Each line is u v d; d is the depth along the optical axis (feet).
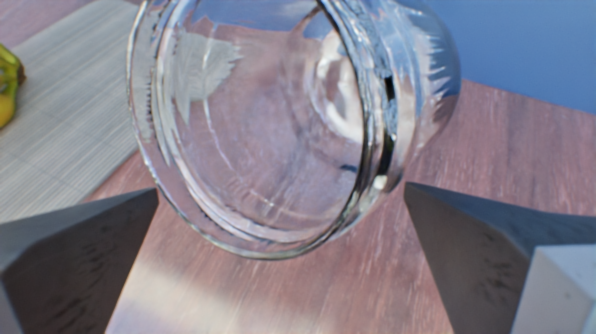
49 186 0.901
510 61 1.145
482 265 0.222
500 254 0.202
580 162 1.053
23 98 1.077
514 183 0.996
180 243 0.842
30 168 0.930
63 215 0.255
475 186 0.983
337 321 0.757
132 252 0.313
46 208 0.865
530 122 1.143
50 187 0.900
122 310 0.748
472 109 1.165
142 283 0.783
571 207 0.958
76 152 0.968
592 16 0.969
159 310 0.752
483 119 1.140
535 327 0.174
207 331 0.732
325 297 0.785
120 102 1.087
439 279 0.289
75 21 1.322
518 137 1.101
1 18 1.331
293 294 0.785
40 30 1.300
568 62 1.081
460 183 0.986
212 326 0.739
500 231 0.201
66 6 1.399
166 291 0.776
